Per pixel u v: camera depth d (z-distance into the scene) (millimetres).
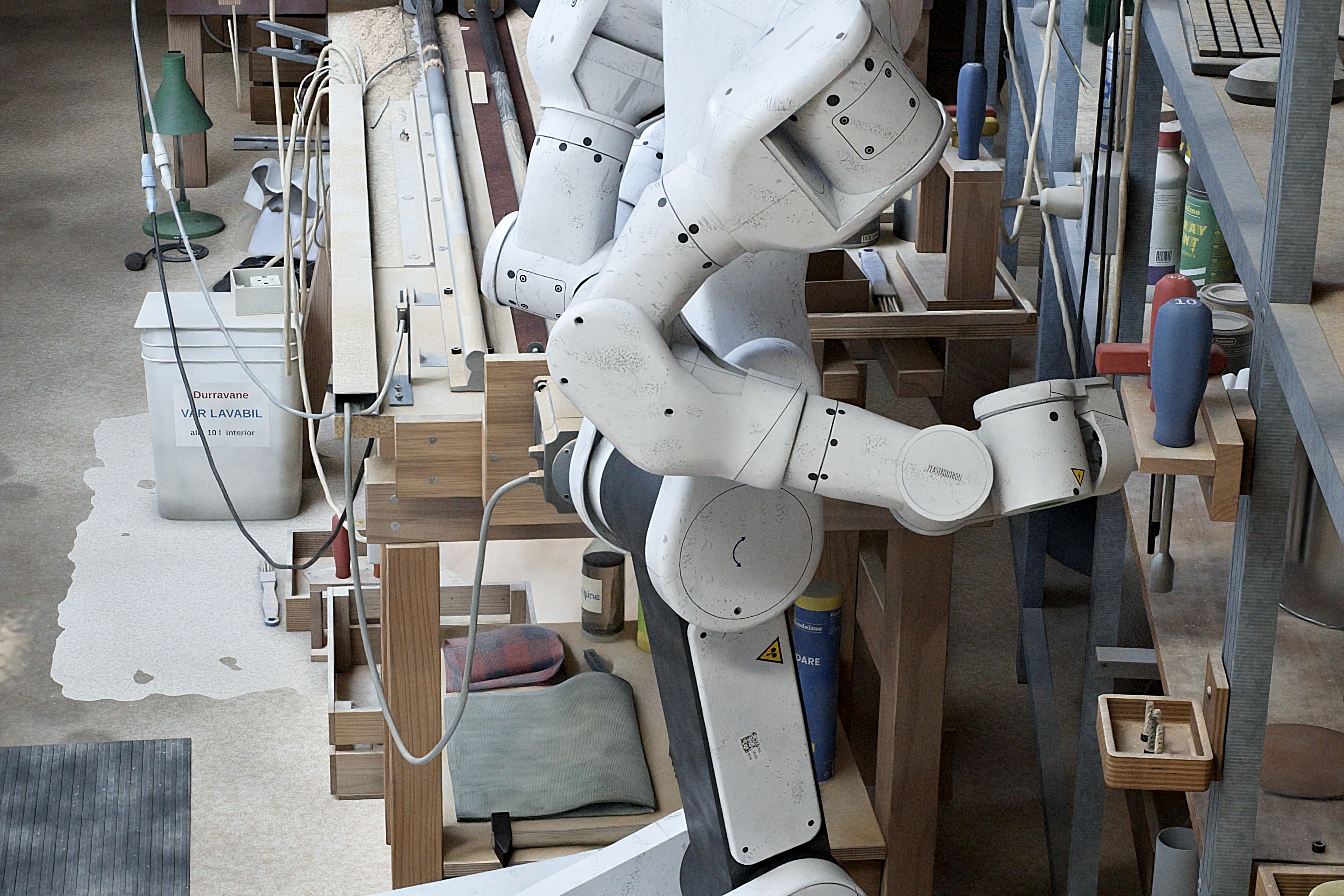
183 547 4599
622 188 2753
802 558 2513
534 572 4451
